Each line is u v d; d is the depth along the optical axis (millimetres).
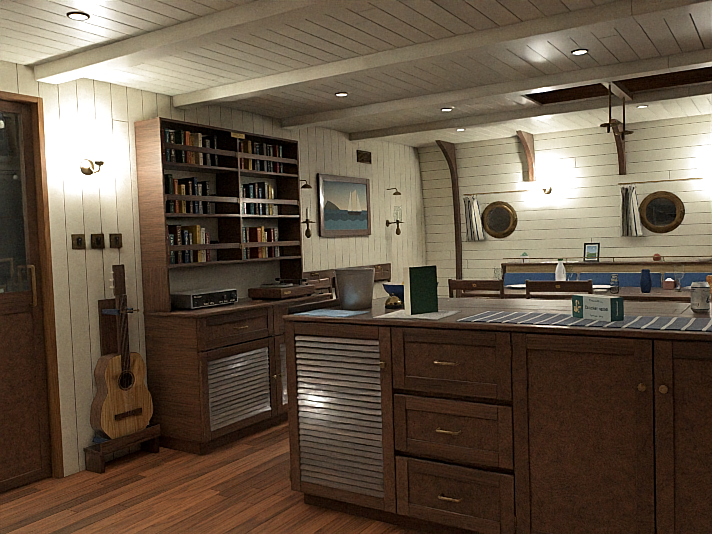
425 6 2678
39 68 3335
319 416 2872
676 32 3157
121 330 3631
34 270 3361
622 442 2194
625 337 2182
